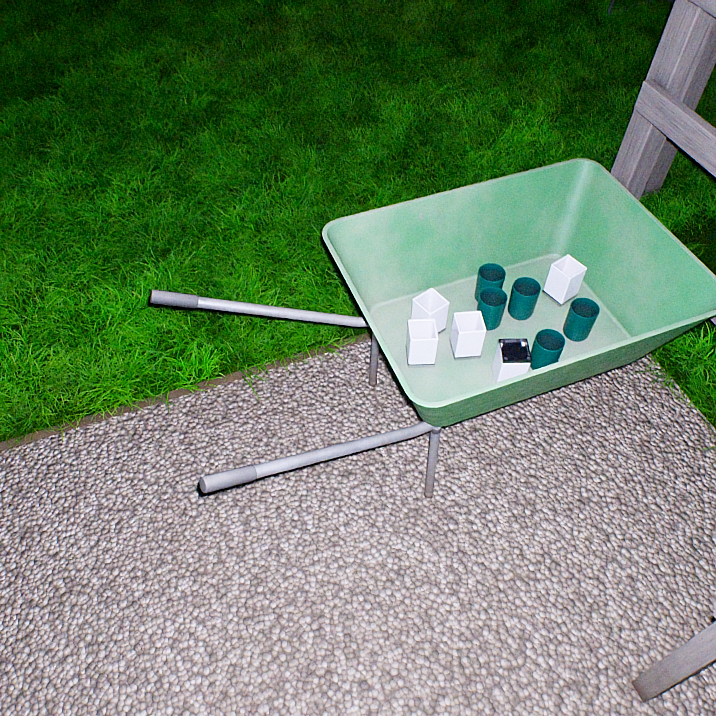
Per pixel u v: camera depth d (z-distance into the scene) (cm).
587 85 321.0
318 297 231.9
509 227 185.7
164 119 300.0
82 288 236.6
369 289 179.6
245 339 219.1
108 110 306.9
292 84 320.2
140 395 204.6
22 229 253.2
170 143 290.7
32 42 346.2
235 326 225.3
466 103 309.2
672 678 139.2
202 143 287.5
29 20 363.2
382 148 287.0
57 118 297.6
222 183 271.5
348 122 297.8
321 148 291.2
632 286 174.1
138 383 209.4
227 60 333.5
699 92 235.1
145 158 282.7
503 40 349.8
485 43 341.8
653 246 167.5
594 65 331.5
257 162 283.4
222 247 249.4
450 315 180.7
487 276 182.1
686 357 218.4
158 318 224.7
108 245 247.2
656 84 189.2
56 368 214.0
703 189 268.1
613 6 374.5
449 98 309.3
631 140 207.1
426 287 186.1
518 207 183.3
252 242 249.2
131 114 306.5
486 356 171.8
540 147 287.8
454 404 137.4
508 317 180.3
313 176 273.8
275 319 225.2
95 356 216.2
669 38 182.0
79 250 247.4
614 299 179.6
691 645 129.2
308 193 265.6
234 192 267.8
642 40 347.6
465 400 137.7
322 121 302.5
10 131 294.4
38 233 252.2
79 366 213.0
